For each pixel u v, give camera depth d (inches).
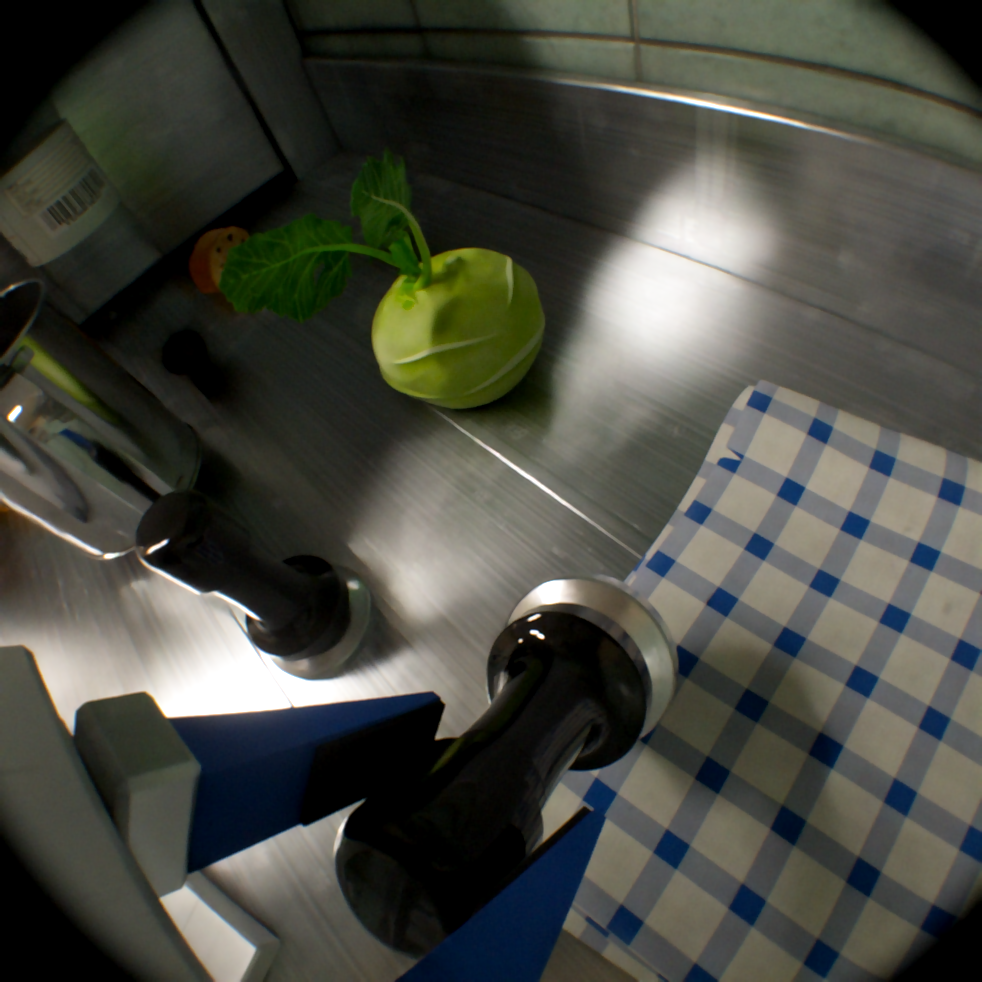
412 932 3.12
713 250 12.67
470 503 11.03
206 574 7.13
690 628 8.44
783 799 7.00
